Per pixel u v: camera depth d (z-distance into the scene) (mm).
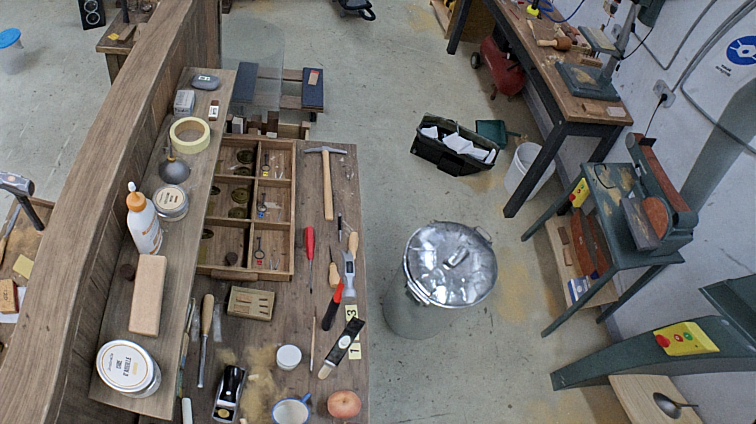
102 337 638
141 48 1083
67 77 2963
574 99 1836
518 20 2400
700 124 1323
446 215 2314
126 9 2045
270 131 1995
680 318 1302
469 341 1713
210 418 764
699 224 1279
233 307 1012
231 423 760
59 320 525
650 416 1130
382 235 2197
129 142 846
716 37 1260
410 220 2280
